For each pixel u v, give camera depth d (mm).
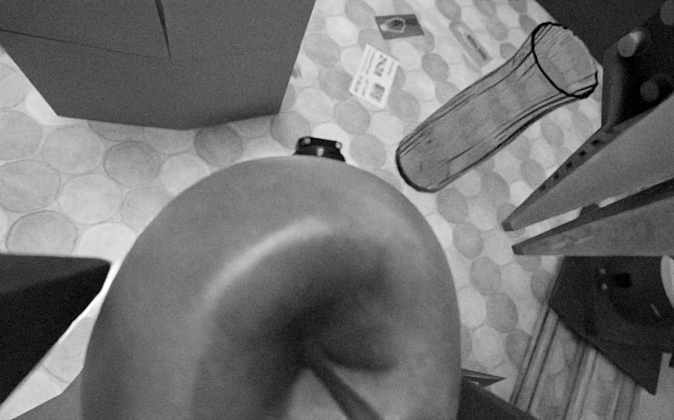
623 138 76
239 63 289
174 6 215
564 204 80
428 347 55
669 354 1517
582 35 634
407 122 459
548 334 420
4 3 199
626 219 76
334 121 421
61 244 296
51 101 299
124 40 232
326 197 53
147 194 329
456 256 430
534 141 535
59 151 314
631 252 76
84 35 228
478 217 458
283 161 62
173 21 226
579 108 596
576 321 433
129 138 337
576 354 448
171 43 242
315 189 54
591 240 78
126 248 311
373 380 56
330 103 426
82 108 310
